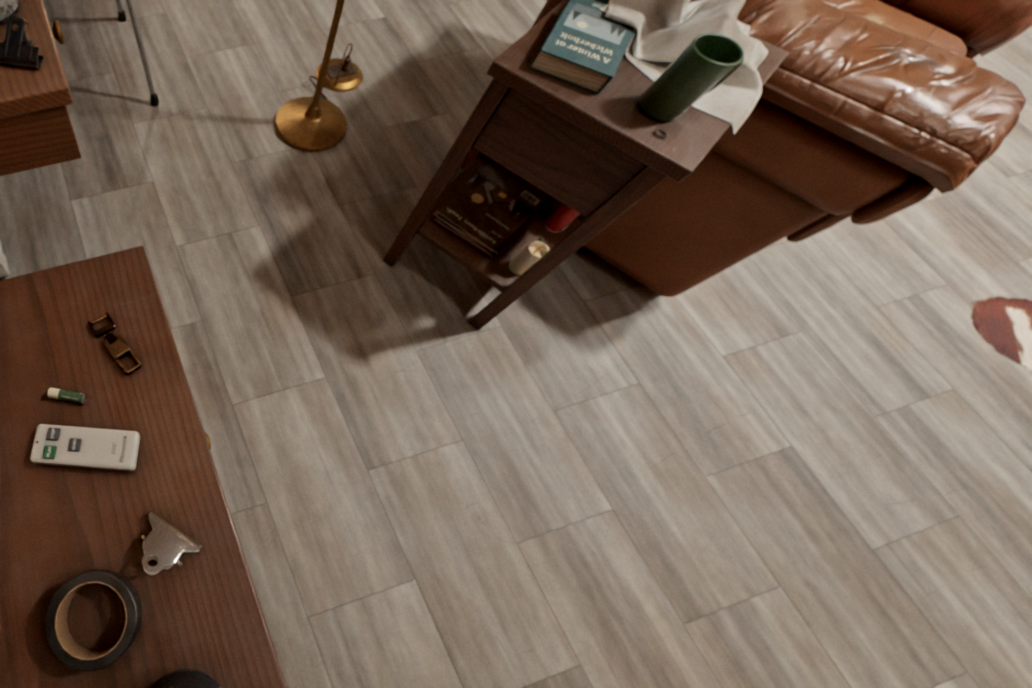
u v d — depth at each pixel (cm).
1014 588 105.6
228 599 47.5
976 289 134.0
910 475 114.7
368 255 136.8
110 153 150.3
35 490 51.2
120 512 50.4
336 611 103.0
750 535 109.4
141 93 160.1
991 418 120.1
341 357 125.0
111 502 50.8
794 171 91.9
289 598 103.9
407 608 103.3
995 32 99.4
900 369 124.9
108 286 60.6
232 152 150.8
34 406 54.7
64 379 55.9
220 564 48.6
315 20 174.4
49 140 61.6
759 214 101.3
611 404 120.8
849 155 86.0
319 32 172.0
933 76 77.8
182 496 51.1
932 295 133.2
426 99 159.9
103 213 141.7
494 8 177.6
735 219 104.8
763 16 85.8
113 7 176.3
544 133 84.9
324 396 121.0
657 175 76.6
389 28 173.0
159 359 56.9
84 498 50.9
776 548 108.4
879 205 87.7
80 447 51.0
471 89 161.8
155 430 53.7
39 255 136.1
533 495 112.3
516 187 122.9
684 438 117.7
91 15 174.5
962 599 104.8
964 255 138.3
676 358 125.6
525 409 120.1
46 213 141.5
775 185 96.7
